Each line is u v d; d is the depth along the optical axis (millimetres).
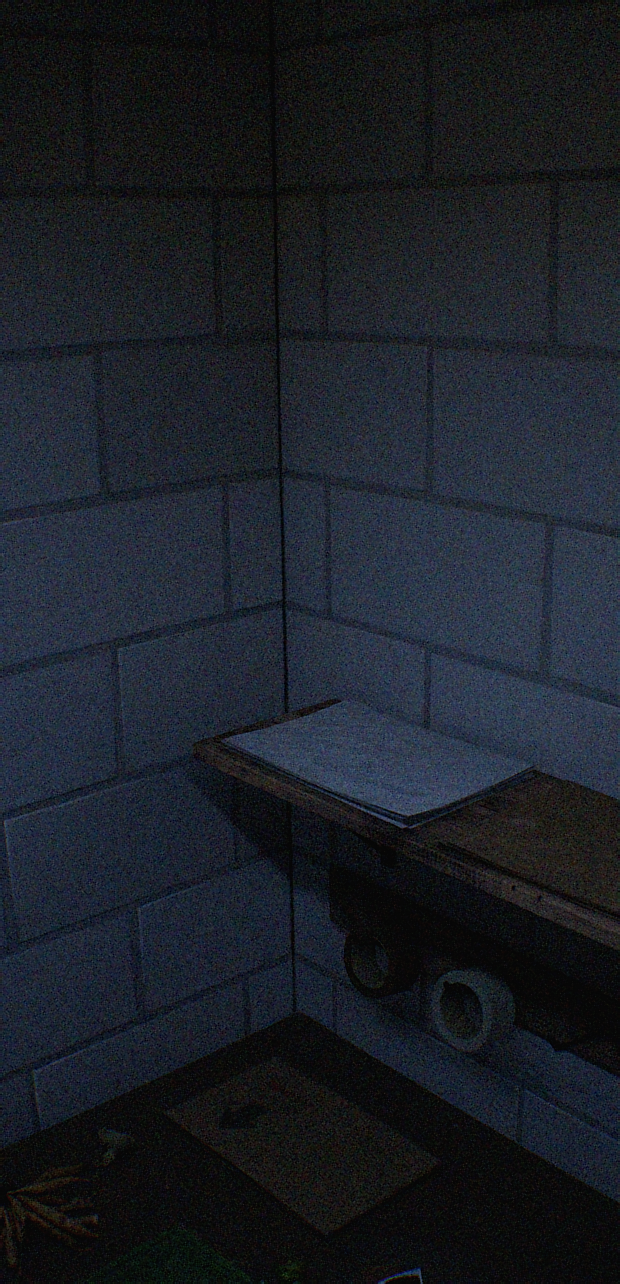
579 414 1462
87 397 1656
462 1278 1540
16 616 1657
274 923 2088
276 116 1738
